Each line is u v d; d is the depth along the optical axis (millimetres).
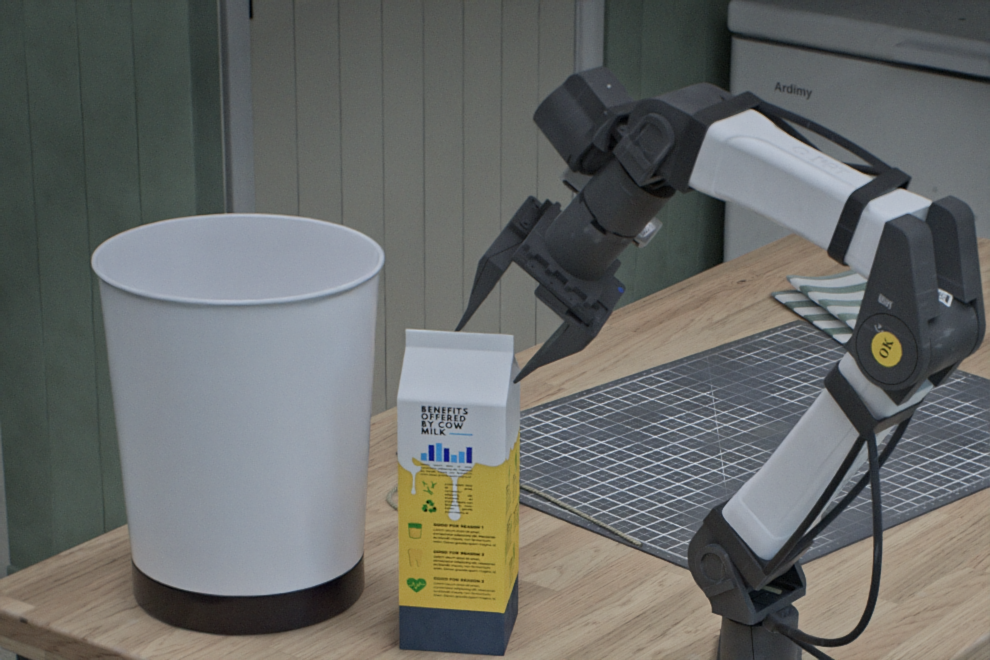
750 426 2960
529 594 2577
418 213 4566
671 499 2778
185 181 4084
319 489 2452
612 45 4862
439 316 4681
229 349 2363
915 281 2139
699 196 5210
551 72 4763
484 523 2412
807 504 2294
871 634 2516
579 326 2354
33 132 4224
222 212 4165
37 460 4456
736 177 2229
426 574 2436
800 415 2991
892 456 2892
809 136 5004
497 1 4594
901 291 2149
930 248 2151
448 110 4562
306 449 2426
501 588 2434
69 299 4297
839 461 2261
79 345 4318
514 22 4645
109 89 4109
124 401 2436
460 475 2396
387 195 4490
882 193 2177
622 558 2654
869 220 2163
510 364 2387
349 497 2488
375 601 2556
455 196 4634
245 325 2355
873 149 4940
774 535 2316
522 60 4689
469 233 4690
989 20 4899
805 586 2397
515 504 2472
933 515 2763
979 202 4858
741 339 3202
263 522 2440
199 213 4101
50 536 4497
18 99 4219
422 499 2409
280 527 2447
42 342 4362
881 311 2165
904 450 2908
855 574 2633
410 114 4486
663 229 5137
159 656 2445
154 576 2494
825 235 2199
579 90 2305
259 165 4226
